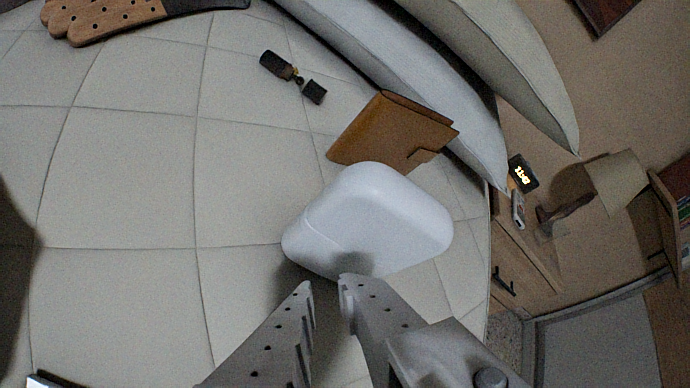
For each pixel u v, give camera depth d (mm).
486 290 308
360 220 122
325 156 260
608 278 883
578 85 569
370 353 63
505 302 717
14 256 69
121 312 102
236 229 172
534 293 640
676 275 494
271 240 183
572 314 1076
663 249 630
